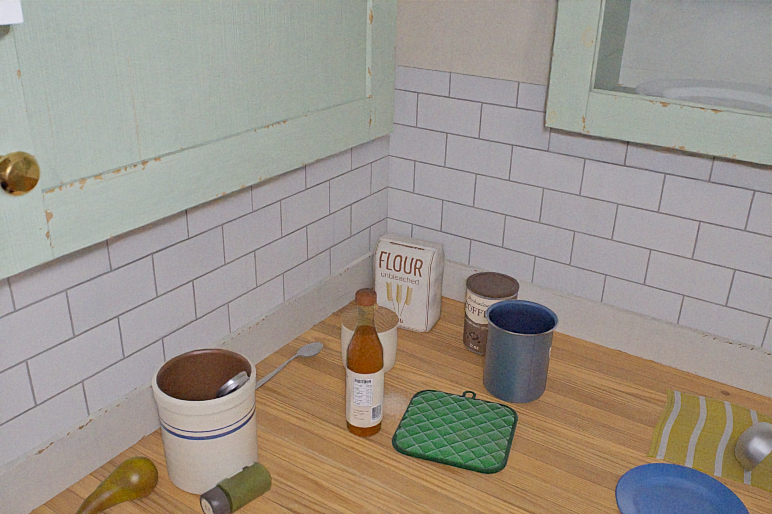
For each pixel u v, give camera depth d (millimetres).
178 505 1040
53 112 579
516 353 1239
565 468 1134
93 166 624
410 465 1133
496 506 1055
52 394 1015
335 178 1475
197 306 1223
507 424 1216
